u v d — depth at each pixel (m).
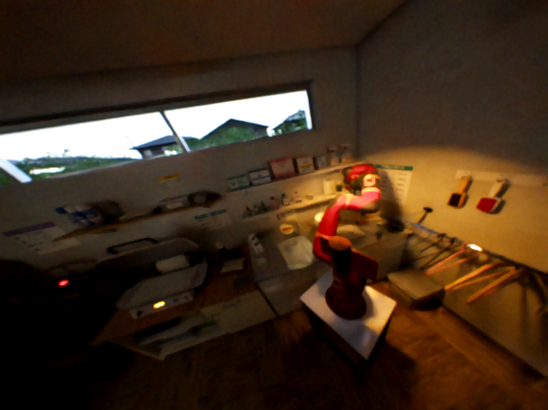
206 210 1.302
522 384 0.836
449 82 0.705
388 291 1.436
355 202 0.744
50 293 1.110
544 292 0.702
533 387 0.821
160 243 1.028
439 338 1.070
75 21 0.527
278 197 1.420
